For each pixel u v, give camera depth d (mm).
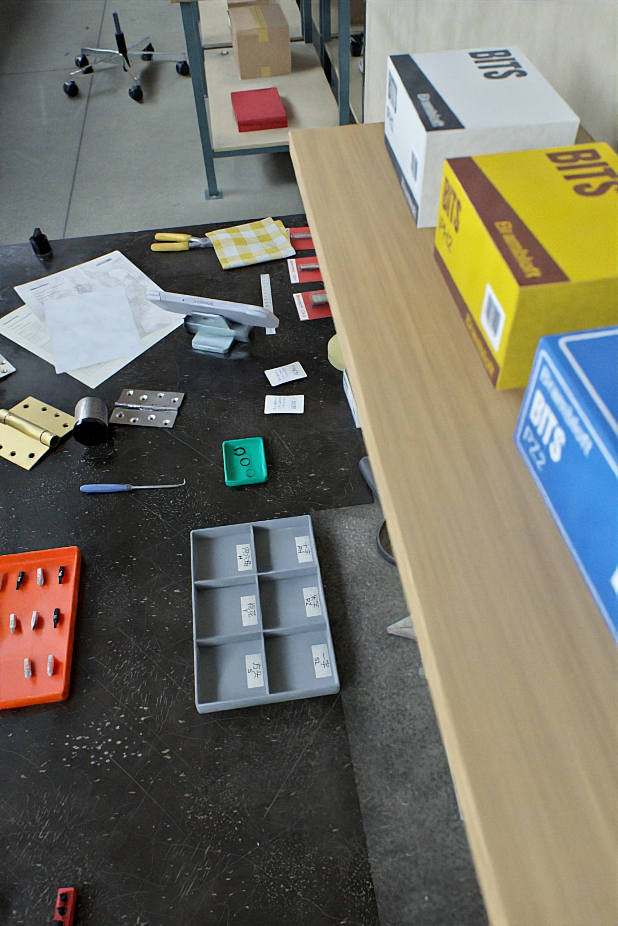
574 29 514
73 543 918
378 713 755
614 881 200
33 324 1232
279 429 1042
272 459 1003
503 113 400
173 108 3757
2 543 922
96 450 1027
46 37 4574
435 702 250
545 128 393
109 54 4022
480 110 404
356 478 974
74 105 3830
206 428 1049
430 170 405
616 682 239
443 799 696
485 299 332
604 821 211
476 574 269
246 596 853
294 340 1178
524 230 318
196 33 3615
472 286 348
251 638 810
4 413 1056
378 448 314
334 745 735
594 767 221
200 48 3670
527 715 232
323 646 806
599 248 306
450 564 272
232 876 658
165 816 695
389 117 481
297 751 732
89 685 788
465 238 349
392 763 721
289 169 3255
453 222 365
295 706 764
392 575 869
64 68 4199
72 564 893
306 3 3581
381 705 761
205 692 775
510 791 217
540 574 268
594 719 231
